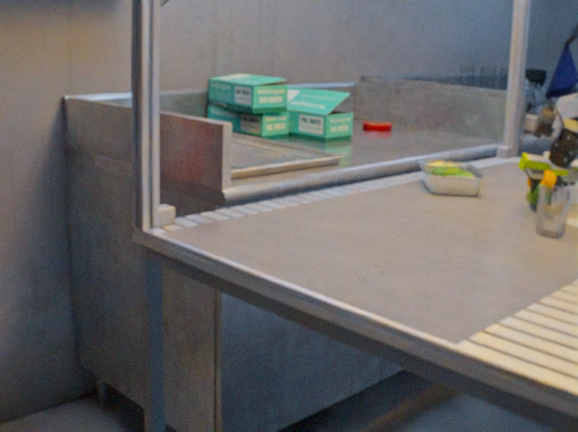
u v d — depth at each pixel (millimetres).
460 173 1850
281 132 2482
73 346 2433
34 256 2265
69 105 2196
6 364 2264
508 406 910
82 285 2321
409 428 2379
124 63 2351
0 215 2155
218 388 1876
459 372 949
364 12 3118
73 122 2193
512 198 1836
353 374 2268
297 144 2398
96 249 2216
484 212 1681
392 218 1600
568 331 1011
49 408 2410
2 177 2135
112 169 2066
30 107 2153
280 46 2817
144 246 1466
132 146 1425
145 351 1529
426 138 2642
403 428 2379
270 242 1396
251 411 1969
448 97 2796
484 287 1184
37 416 2354
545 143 2814
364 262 1295
